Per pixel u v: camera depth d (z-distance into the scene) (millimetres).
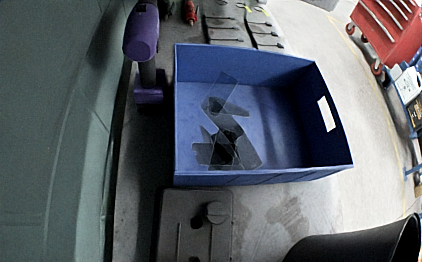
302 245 318
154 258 347
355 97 758
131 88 523
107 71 405
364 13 746
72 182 259
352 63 884
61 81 222
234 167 418
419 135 457
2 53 114
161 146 454
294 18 1032
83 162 300
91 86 324
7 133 133
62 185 230
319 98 385
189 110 477
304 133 452
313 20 1060
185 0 735
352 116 705
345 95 758
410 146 627
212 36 621
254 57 408
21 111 151
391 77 636
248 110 479
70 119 254
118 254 356
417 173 534
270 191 407
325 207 382
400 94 589
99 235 358
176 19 664
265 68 439
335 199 388
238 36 626
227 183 361
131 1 573
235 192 409
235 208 394
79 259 253
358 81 815
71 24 225
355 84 801
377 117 710
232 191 410
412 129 479
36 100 174
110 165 449
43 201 184
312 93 412
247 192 408
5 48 117
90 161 330
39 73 174
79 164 285
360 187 561
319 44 924
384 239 117
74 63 251
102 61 368
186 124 462
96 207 349
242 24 663
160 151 449
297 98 483
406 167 569
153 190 413
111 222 439
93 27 301
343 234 238
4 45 114
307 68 414
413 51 400
